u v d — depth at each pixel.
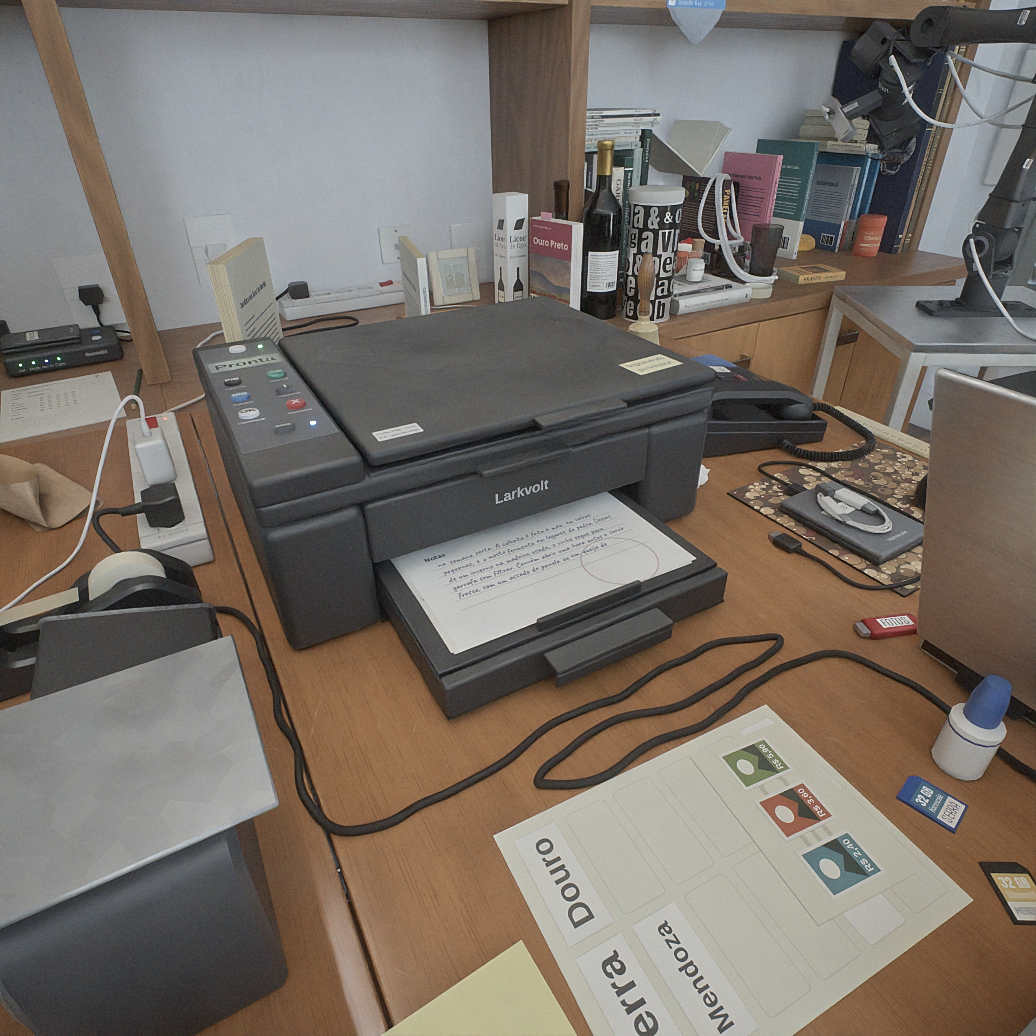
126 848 0.243
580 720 0.452
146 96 1.088
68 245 1.129
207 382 0.572
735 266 1.479
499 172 1.389
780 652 0.503
